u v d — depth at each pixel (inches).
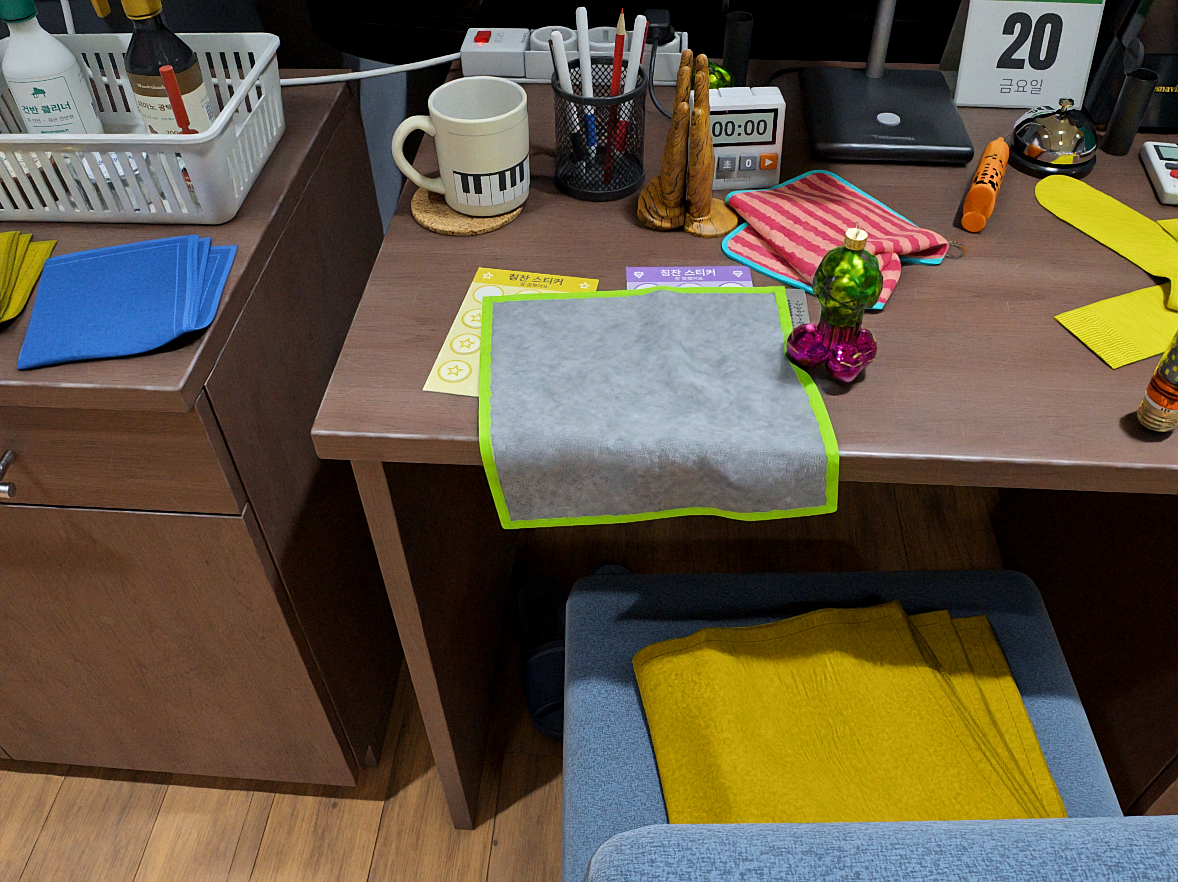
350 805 48.96
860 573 36.00
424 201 33.88
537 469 26.34
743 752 28.90
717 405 26.57
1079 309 29.34
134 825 48.32
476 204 32.58
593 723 31.82
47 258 31.62
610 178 34.36
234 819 48.51
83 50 36.02
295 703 40.72
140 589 35.40
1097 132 37.08
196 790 49.60
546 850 47.23
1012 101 38.31
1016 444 25.56
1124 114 34.72
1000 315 29.33
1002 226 32.66
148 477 30.72
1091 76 37.75
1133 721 42.14
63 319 28.94
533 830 47.94
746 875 11.14
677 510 27.28
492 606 51.36
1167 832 11.44
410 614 34.48
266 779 46.49
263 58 33.79
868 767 29.36
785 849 11.41
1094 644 46.26
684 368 27.35
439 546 37.38
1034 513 54.33
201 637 37.49
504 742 51.26
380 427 26.43
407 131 31.30
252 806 48.98
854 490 63.08
